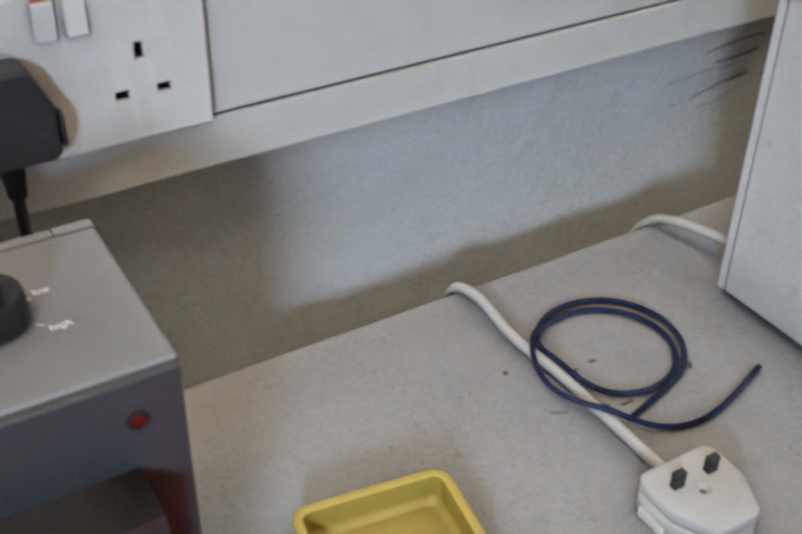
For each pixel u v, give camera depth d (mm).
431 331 686
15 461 353
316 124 641
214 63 587
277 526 558
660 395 635
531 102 787
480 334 684
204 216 694
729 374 655
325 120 642
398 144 744
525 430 615
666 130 876
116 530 359
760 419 624
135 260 684
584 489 580
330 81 630
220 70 591
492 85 694
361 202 754
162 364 367
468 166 787
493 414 626
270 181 706
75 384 358
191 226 693
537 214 850
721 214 798
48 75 535
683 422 615
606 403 634
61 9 521
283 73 612
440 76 669
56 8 520
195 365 752
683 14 748
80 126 557
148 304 706
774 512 568
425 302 836
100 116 559
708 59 859
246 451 601
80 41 534
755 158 652
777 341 680
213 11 572
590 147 842
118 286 401
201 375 759
